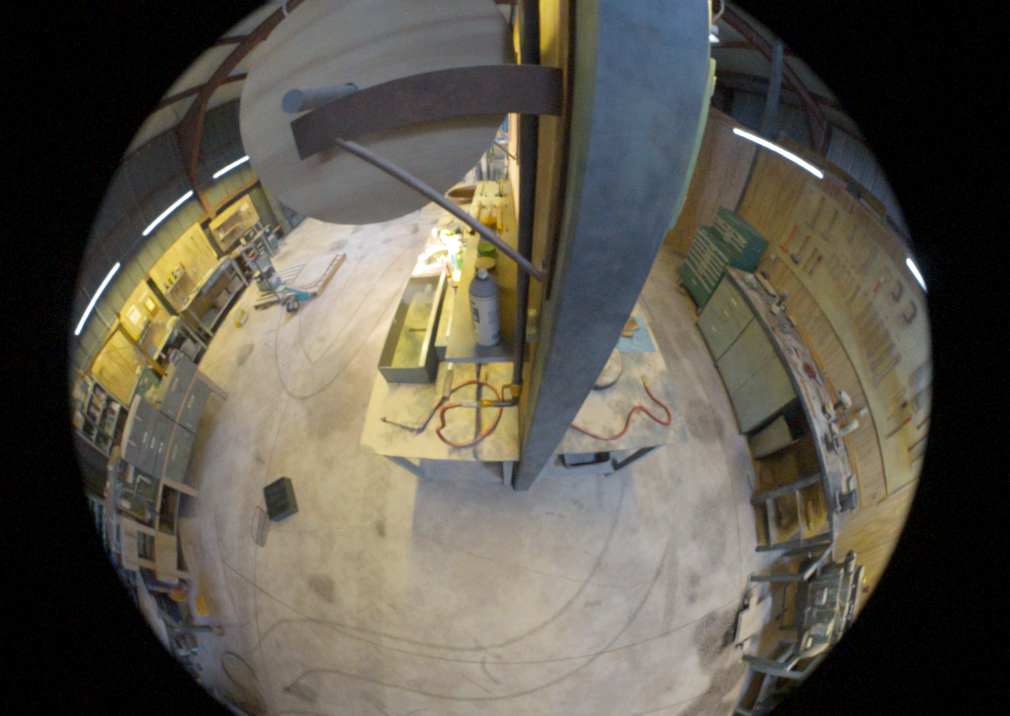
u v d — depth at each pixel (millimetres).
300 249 4022
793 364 1092
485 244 704
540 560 1373
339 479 1663
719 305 1981
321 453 1773
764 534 1141
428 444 941
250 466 1631
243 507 1391
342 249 3687
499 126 208
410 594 1224
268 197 3698
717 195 2519
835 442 614
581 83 98
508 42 114
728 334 1888
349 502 1569
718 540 1250
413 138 214
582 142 133
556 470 1531
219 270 2622
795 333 1276
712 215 2848
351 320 2625
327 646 848
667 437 916
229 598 775
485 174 3683
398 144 218
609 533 1438
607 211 177
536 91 128
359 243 3734
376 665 837
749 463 1552
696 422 1842
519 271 339
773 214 1279
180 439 1209
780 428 1273
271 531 1331
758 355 1492
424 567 1344
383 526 1490
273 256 4053
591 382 410
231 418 1904
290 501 1440
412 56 121
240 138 1963
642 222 180
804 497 815
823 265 828
